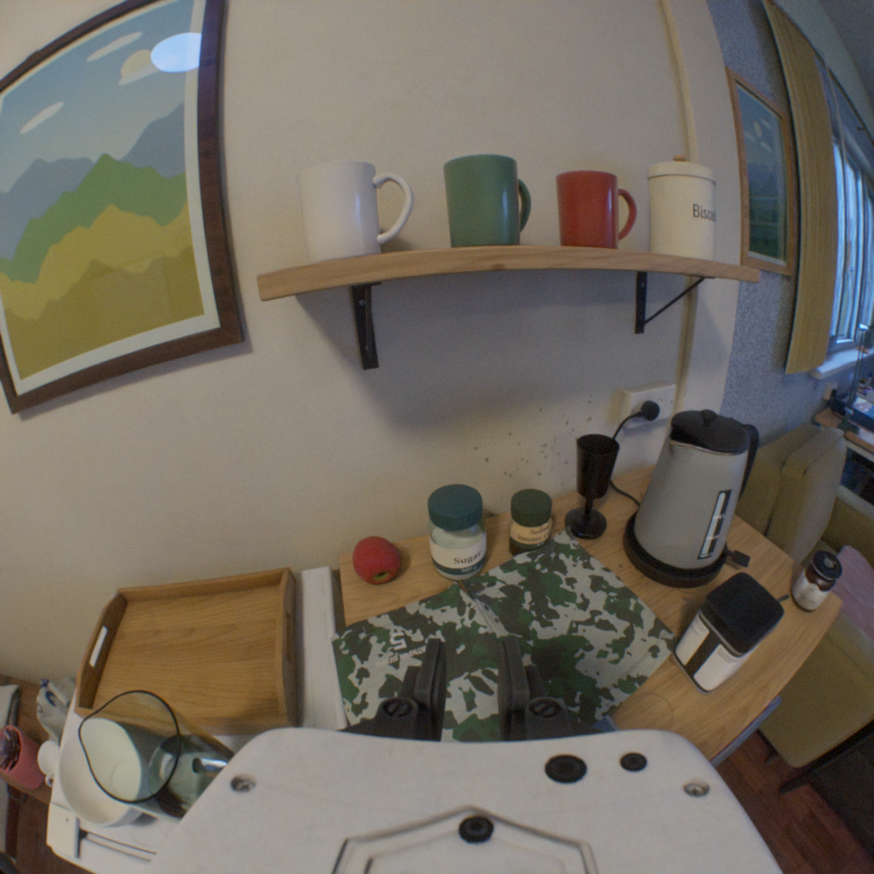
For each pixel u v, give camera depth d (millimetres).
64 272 277
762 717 264
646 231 515
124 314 336
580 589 453
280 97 299
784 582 371
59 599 436
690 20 314
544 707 84
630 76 384
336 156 356
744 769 531
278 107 305
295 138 331
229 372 423
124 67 185
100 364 337
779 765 475
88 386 353
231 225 352
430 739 86
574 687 323
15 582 378
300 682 368
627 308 564
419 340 486
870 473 1336
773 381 827
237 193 338
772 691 240
